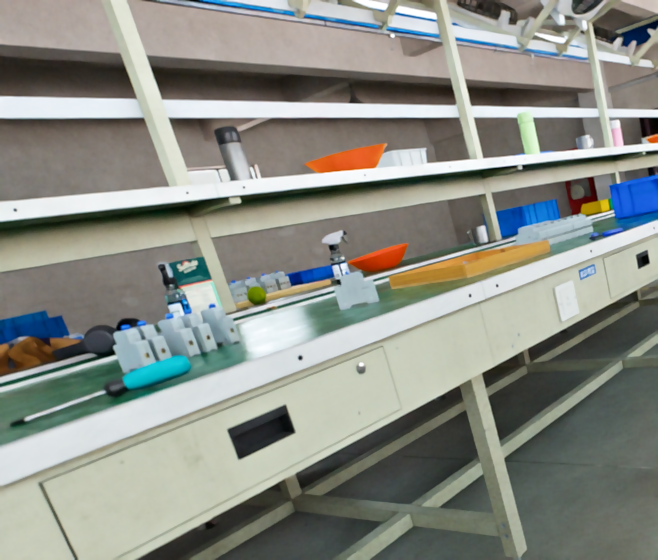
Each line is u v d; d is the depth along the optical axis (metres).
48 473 0.675
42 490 0.677
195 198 1.530
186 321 1.087
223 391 0.817
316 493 2.027
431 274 1.492
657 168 14.724
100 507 0.713
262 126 12.231
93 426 0.694
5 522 0.644
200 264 1.610
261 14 2.611
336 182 1.878
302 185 1.781
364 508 1.777
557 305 1.524
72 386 1.015
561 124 14.276
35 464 0.650
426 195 2.487
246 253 11.875
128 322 1.483
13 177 8.983
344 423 0.996
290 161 12.719
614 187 2.666
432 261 2.450
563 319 1.536
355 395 1.015
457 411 2.598
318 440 0.955
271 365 0.875
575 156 3.050
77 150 9.647
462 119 2.728
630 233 1.833
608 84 13.345
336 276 1.965
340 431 0.989
